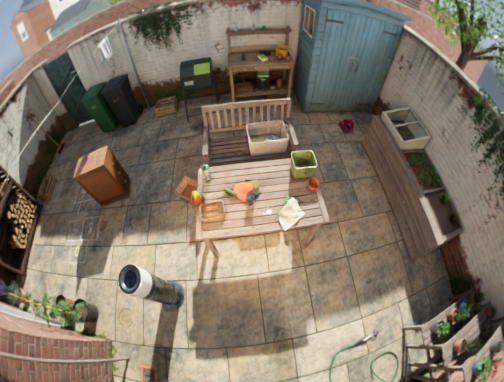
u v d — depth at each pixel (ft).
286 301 6.925
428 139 7.990
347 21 7.863
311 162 6.852
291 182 6.797
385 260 7.599
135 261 7.491
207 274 7.417
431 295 6.511
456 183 6.592
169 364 5.479
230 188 6.642
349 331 6.203
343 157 10.604
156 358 5.534
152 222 8.483
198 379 5.292
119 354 5.349
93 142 11.410
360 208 8.982
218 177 6.865
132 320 6.186
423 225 6.737
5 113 5.558
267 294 7.068
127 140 11.325
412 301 6.518
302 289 7.151
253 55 10.985
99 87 9.746
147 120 12.285
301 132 11.539
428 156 8.321
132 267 4.446
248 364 5.700
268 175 6.930
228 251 7.931
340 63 9.840
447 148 6.966
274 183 6.764
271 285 7.247
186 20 9.136
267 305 6.852
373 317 6.392
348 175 9.969
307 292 7.085
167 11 8.255
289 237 8.268
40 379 1.754
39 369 1.904
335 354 5.762
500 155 3.979
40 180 9.382
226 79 12.777
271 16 9.737
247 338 6.203
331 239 8.198
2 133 5.509
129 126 12.055
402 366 5.118
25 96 7.207
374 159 10.139
